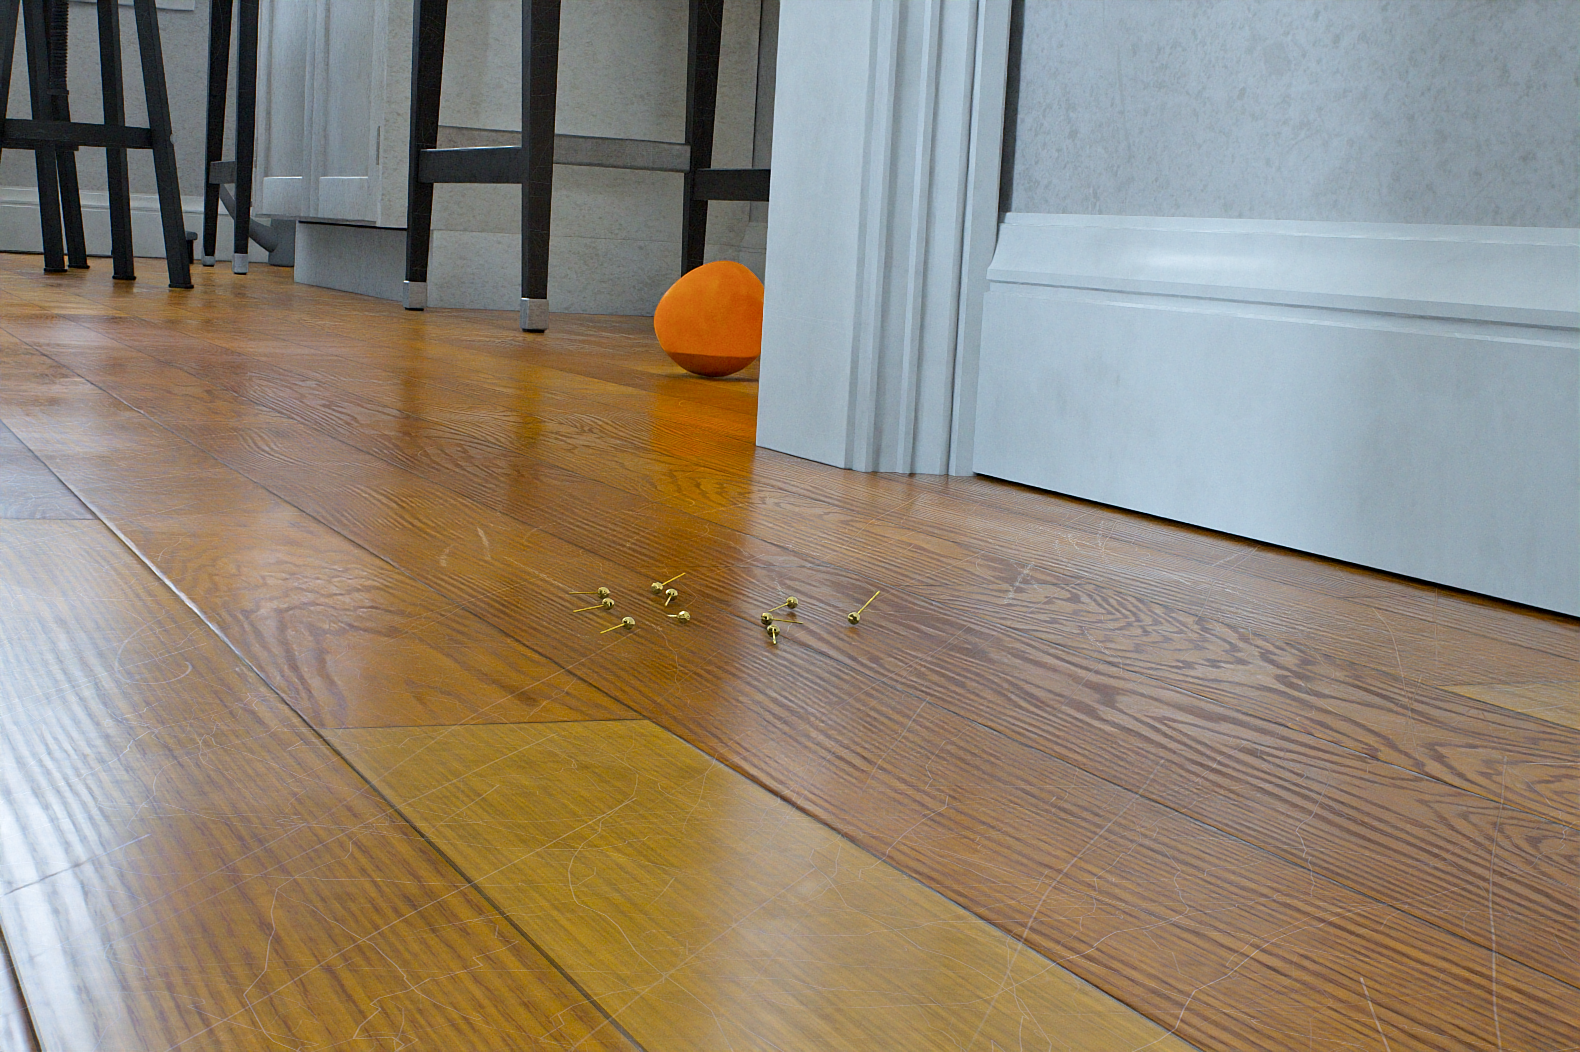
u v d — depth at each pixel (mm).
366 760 522
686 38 3313
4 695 568
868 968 393
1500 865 486
